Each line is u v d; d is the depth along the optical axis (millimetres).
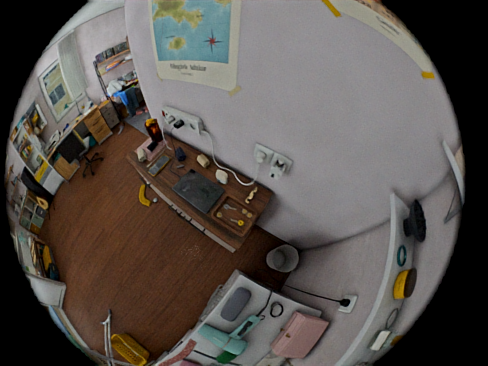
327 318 332
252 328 372
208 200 698
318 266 747
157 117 908
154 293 941
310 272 787
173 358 226
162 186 739
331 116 316
